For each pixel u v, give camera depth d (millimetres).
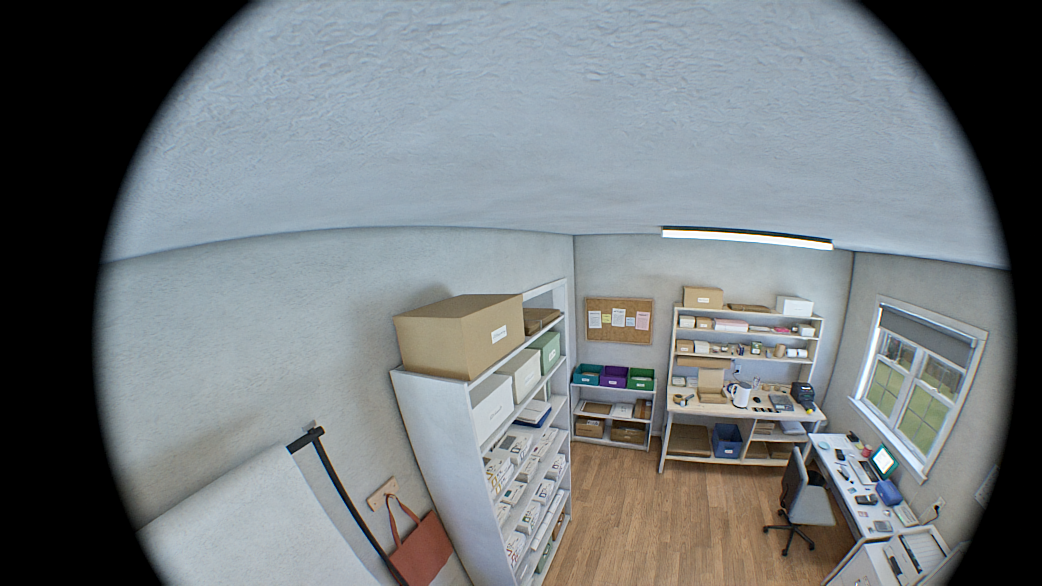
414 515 1071
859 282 2085
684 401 2654
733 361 2872
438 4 82
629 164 431
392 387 1048
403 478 1091
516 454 1352
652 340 3290
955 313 896
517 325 1251
